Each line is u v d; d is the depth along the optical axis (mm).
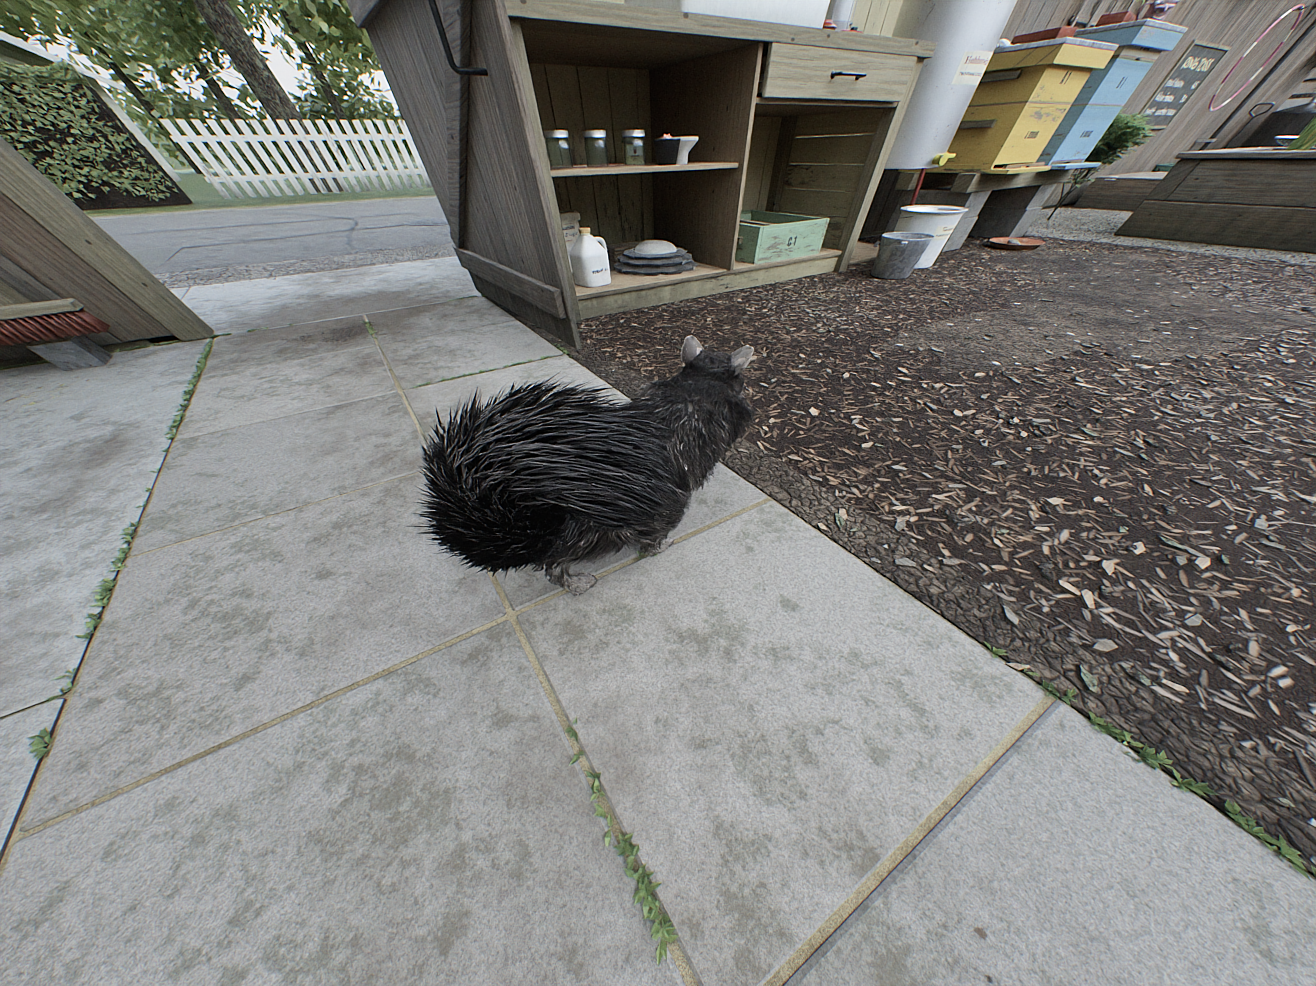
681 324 1433
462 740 429
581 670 484
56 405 1046
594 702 455
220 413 996
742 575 586
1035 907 327
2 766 418
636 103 1497
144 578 605
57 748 431
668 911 329
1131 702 445
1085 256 2123
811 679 470
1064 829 363
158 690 476
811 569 592
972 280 1805
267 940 322
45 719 453
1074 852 351
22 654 514
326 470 805
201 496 750
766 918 325
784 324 1411
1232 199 2164
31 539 672
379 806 387
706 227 1616
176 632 534
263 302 1762
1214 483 721
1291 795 380
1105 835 359
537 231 949
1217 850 350
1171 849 351
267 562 623
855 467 778
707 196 1529
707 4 1038
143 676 489
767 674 475
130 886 348
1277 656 481
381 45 1067
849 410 946
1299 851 350
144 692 474
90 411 1017
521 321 1495
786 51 1136
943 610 537
